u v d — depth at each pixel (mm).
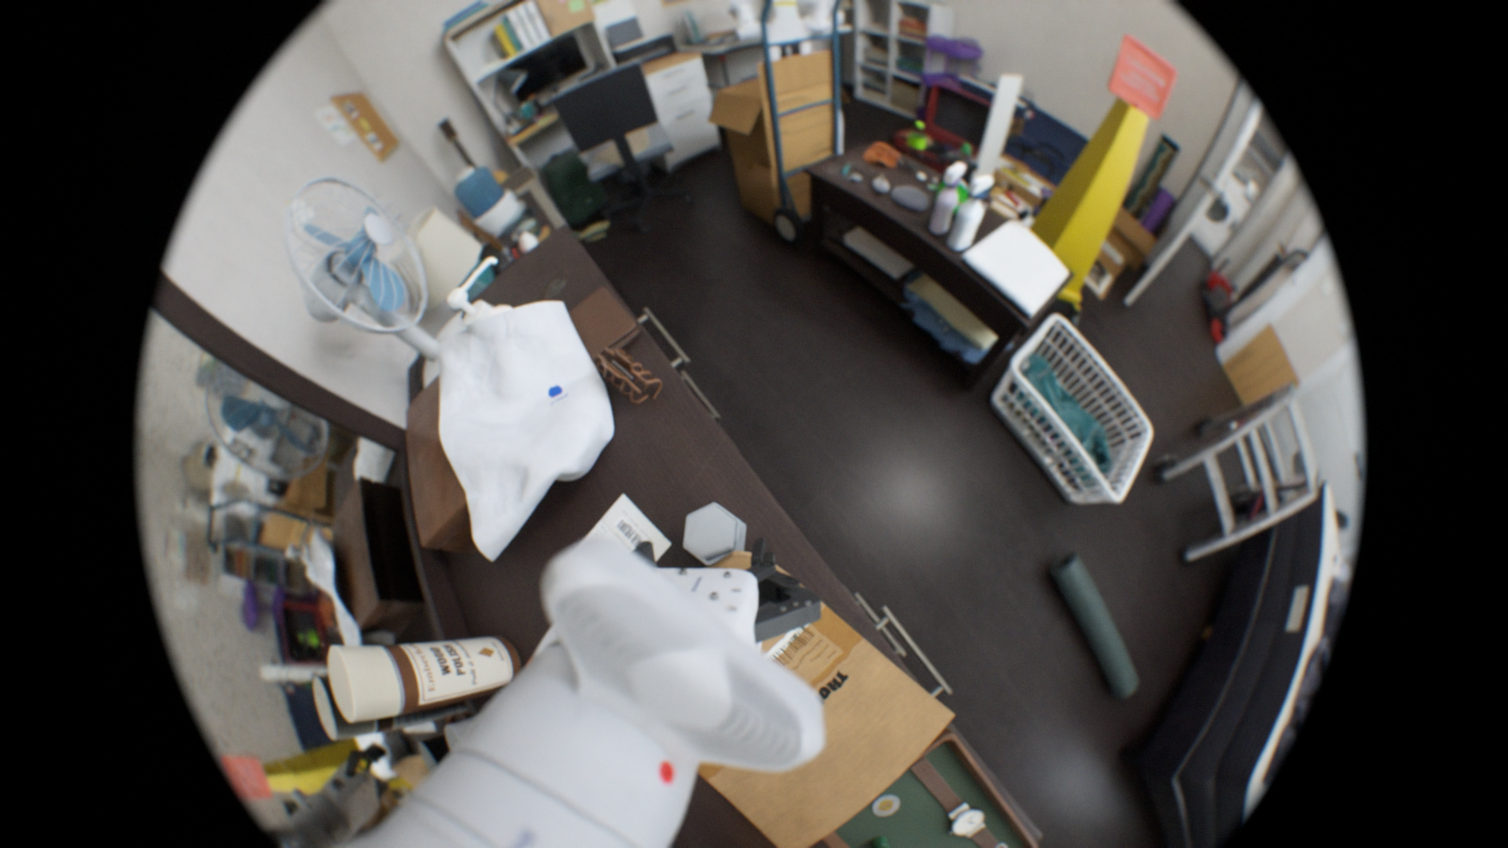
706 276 1528
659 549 348
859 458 1175
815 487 1167
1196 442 901
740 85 1053
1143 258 1130
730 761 78
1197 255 1213
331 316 251
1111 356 1128
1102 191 646
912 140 881
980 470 1096
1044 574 944
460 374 328
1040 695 806
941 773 229
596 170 1317
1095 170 606
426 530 295
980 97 1299
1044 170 1390
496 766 50
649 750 76
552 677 85
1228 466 795
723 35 1442
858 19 1379
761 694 79
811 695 89
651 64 1284
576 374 402
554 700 76
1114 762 580
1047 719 764
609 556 85
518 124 1308
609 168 1318
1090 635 778
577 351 399
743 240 1577
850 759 244
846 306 1372
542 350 370
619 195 1916
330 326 334
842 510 1131
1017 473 1069
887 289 1263
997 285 782
